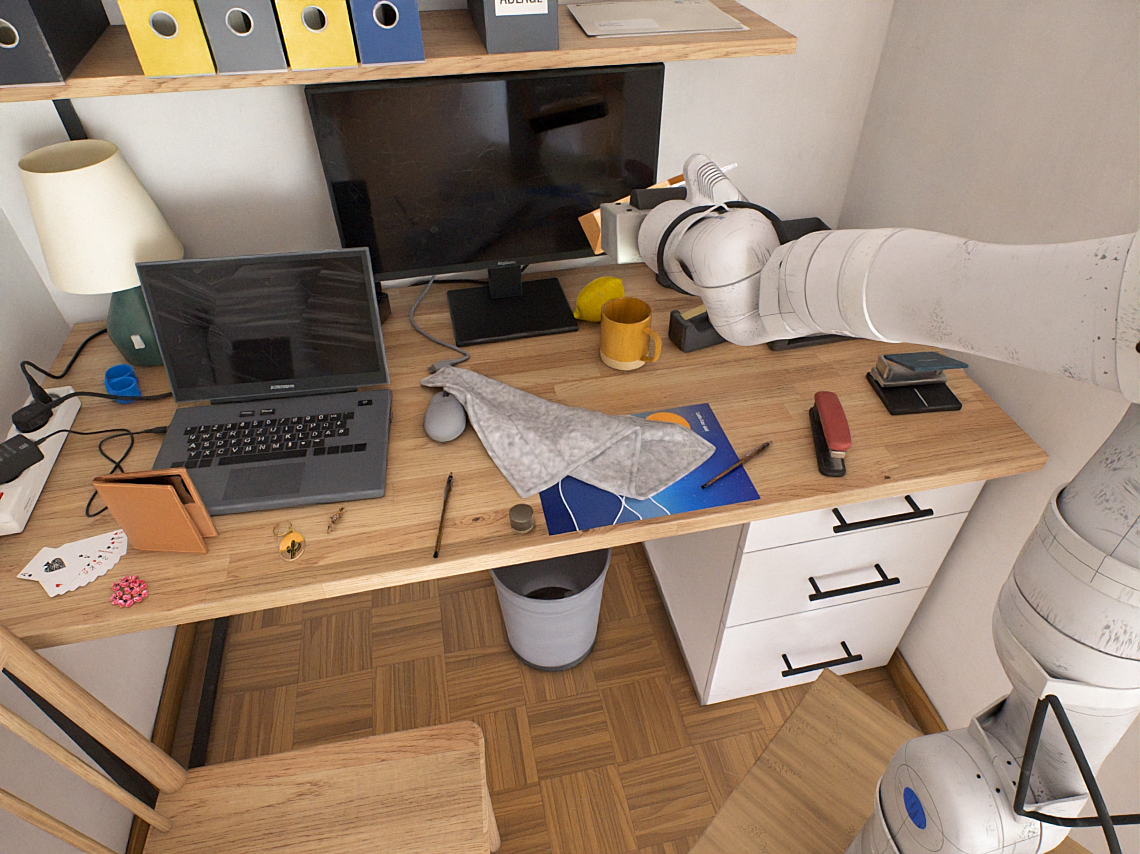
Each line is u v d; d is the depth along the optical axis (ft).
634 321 4.025
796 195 4.891
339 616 5.589
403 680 5.191
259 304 3.486
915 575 4.400
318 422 3.544
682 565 4.989
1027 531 3.775
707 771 4.720
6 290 3.780
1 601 2.824
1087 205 3.159
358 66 2.986
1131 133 2.918
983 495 4.060
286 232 4.276
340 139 3.514
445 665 5.281
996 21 3.499
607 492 3.274
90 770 2.717
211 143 3.874
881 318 1.420
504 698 5.092
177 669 5.062
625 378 3.909
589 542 3.103
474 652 5.361
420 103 3.496
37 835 3.399
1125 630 1.252
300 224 4.264
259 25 2.754
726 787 4.645
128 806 2.889
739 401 3.767
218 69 2.817
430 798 3.179
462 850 3.024
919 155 4.176
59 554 2.986
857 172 4.796
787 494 3.272
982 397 3.800
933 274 1.291
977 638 4.285
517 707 5.042
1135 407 1.286
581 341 4.169
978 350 1.269
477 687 5.153
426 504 3.216
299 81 2.974
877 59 4.400
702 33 3.354
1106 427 3.225
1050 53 3.231
